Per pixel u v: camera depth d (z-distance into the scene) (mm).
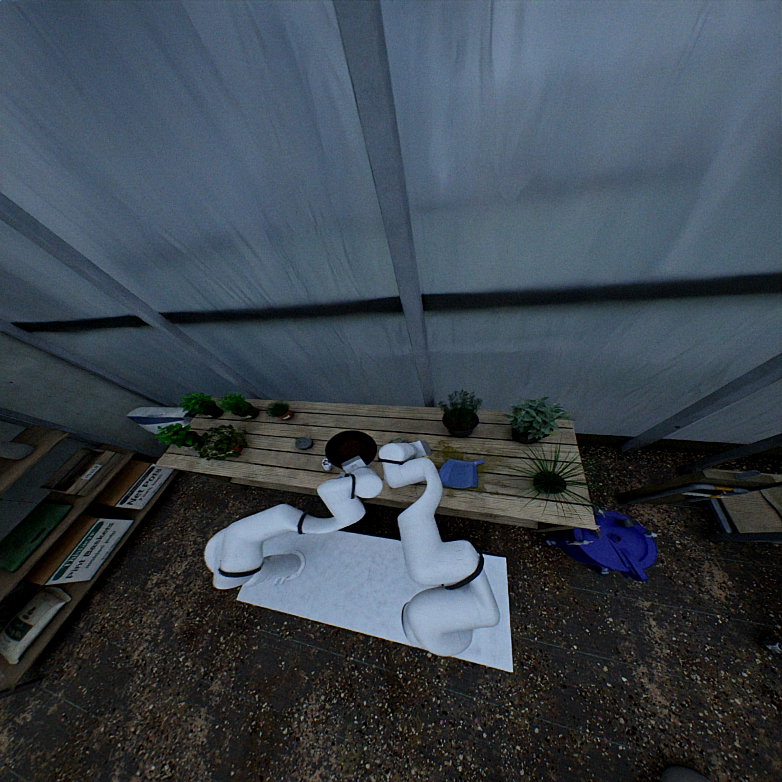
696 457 1705
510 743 1129
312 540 1179
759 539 1196
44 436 1631
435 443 1308
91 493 1772
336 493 641
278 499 2057
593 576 1425
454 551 535
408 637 631
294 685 1367
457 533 1678
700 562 1383
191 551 1920
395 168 589
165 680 1477
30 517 1703
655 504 1582
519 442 1223
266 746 1251
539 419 969
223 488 2214
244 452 1495
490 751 1125
